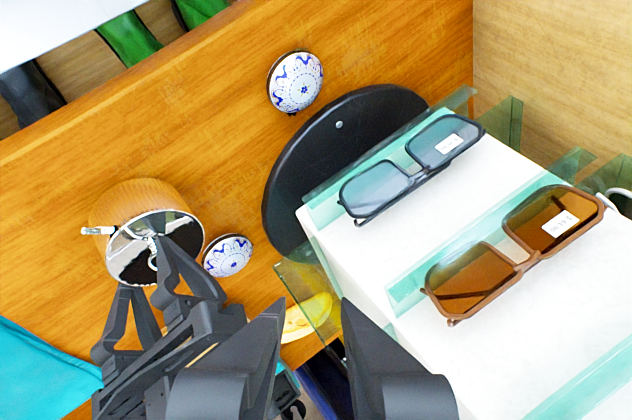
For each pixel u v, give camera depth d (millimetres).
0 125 996
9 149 382
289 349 755
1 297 443
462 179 445
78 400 550
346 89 506
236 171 493
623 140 478
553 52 481
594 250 379
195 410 137
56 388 534
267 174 517
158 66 396
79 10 348
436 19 517
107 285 494
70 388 543
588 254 378
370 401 156
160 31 1041
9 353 476
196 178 473
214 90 428
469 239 410
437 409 138
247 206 530
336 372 1060
